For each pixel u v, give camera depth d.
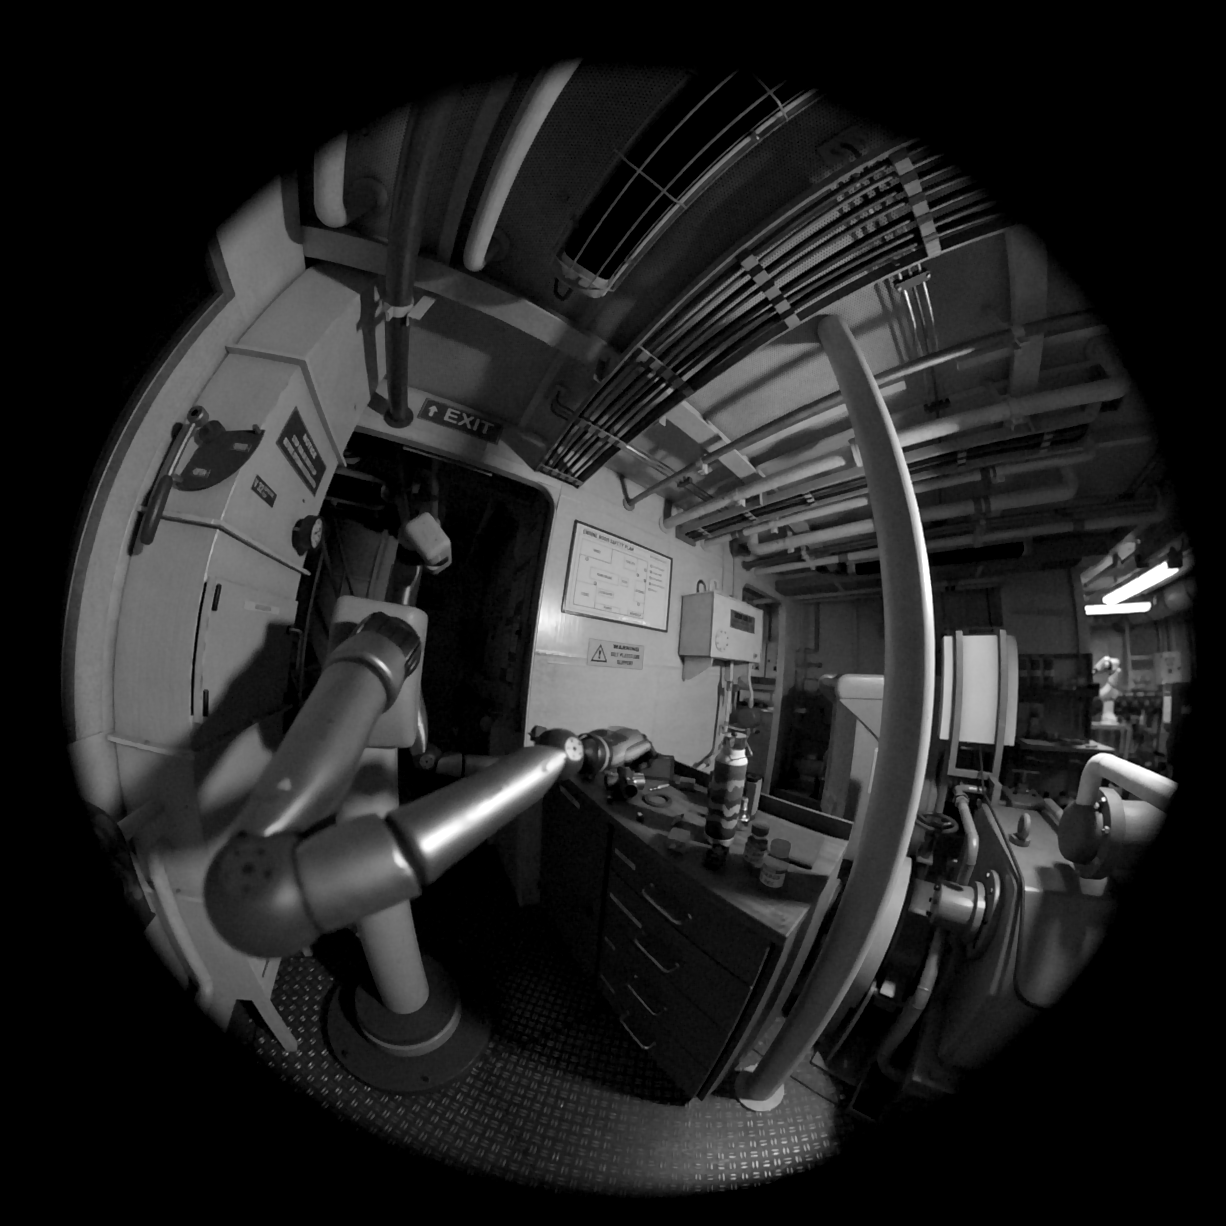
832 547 1.580
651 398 0.741
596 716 1.302
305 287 0.230
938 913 0.335
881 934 0.431
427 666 2.603
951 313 0.289
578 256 0.321
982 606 1.599
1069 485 0.388
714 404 0.901
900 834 0.309
